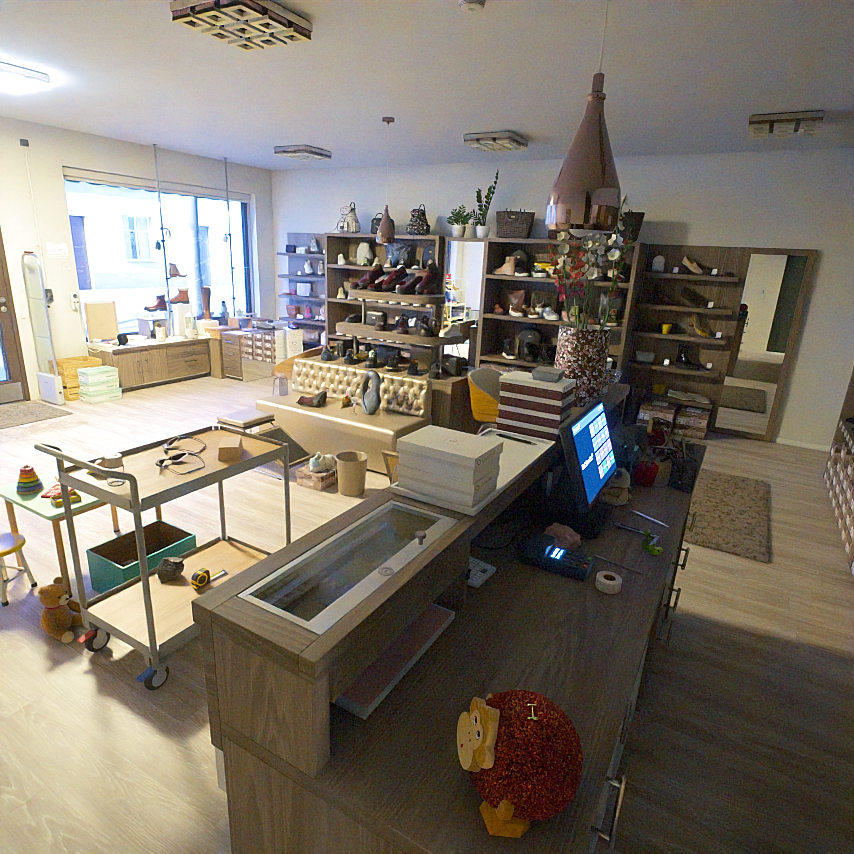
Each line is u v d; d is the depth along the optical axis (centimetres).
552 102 384.9
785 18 239.3
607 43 276.2
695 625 270.0
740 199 528.3
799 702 224.8
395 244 705.3
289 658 79.0
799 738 207.5
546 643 115.9
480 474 123.5
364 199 734.0
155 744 192.3
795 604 290.8
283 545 324.4
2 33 302.3
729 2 227.4
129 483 186.6
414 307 677.6
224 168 732.4
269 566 98.9
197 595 241.6
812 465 500.8
